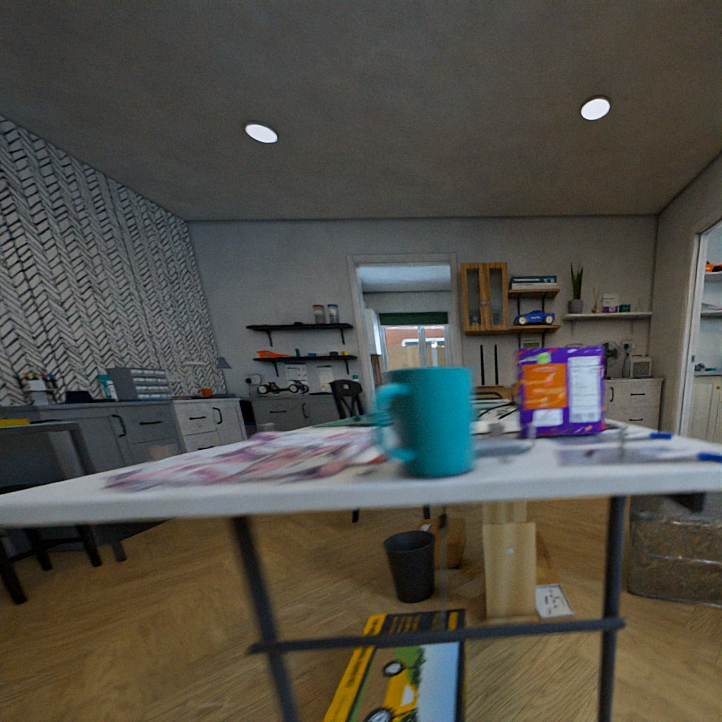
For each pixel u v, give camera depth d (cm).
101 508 29.7
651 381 354.5
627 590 142.4
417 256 349.5
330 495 30.6
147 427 239.3
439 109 210.9
